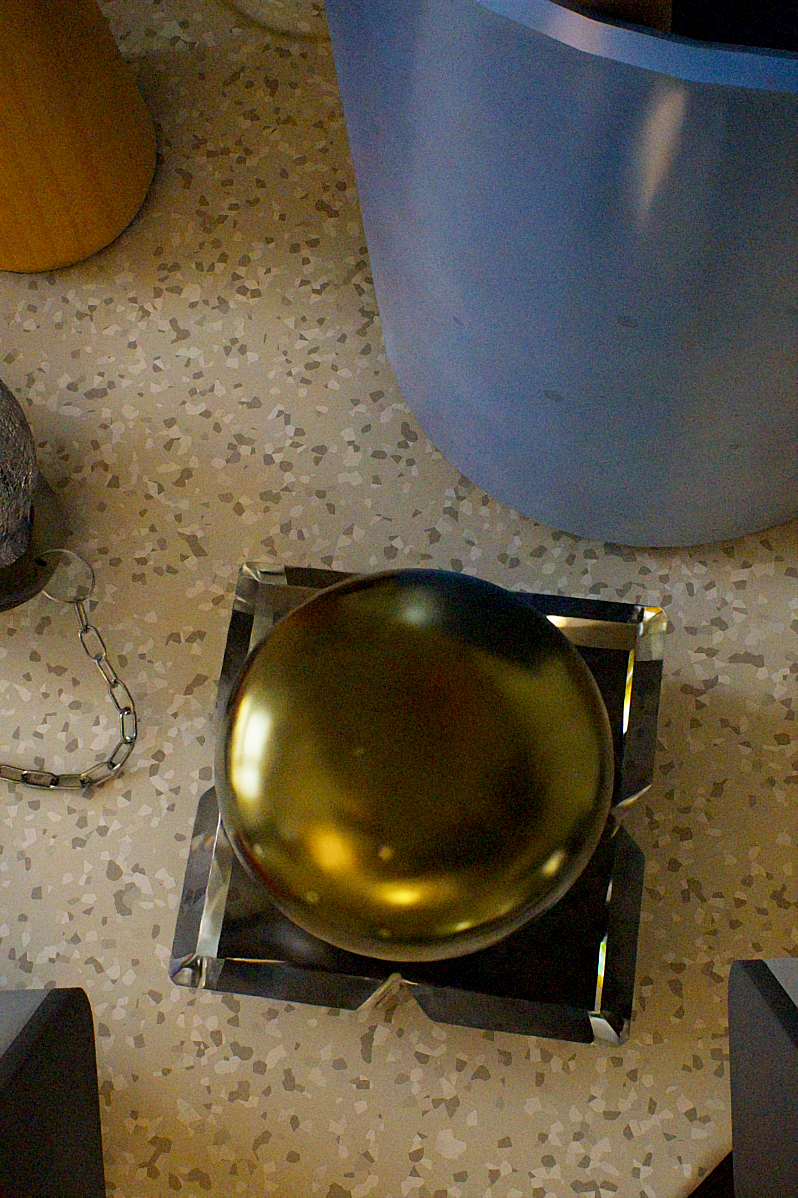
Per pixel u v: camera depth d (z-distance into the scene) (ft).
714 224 0.525
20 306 1.004
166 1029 0.859
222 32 1.059
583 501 0.848
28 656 0.931
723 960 0.849
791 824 0.869
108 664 0.904
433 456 0.952
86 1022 0.321
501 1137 0.829
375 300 0.988
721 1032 0.838
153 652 0.926
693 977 0.848
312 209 1.011
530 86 0.486
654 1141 0.823
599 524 0.879
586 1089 0.834
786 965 0.305
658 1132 0.825
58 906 0.884
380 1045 0.848
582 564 0.924
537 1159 0.825
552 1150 0.826
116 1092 0.850
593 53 0.442
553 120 0.497
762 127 0.463
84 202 0.950
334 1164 0.831
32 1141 0.276
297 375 0.976
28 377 0.988
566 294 0.610
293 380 0.975
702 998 0.844
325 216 1.009
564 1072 0.837
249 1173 0.833
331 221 1.008
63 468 0.967
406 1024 0.851
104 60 0.898
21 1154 0.268
